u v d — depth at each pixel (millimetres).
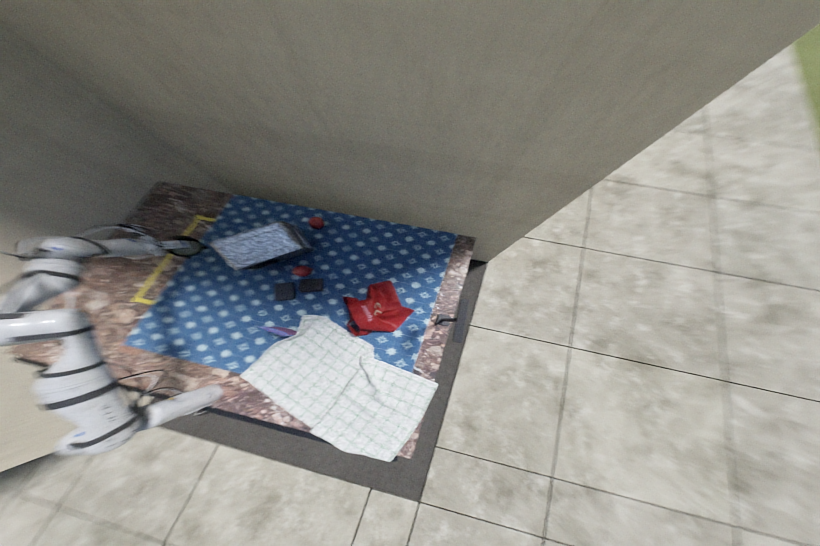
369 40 479
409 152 774
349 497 1278
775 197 1908
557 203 869
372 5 423
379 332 832
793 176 1977
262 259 740
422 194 1011
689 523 1223
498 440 1359
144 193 1061
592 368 1485
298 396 763
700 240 1783
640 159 2060
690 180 1975
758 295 1632
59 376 412
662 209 1882
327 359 800
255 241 715
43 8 562
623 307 1616
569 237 1805
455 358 1523
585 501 1259
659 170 2016
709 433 1358
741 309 1601
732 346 1520
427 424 1398
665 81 439
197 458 1347
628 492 1270
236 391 774
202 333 839
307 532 1230
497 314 1610
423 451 1352
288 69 579
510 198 902
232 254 714
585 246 1778
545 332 1565
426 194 1004
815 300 1615
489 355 1519
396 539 1216
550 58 442
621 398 1425
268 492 1290
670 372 1471
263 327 725
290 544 1215
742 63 392
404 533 1223
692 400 1417
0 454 924
